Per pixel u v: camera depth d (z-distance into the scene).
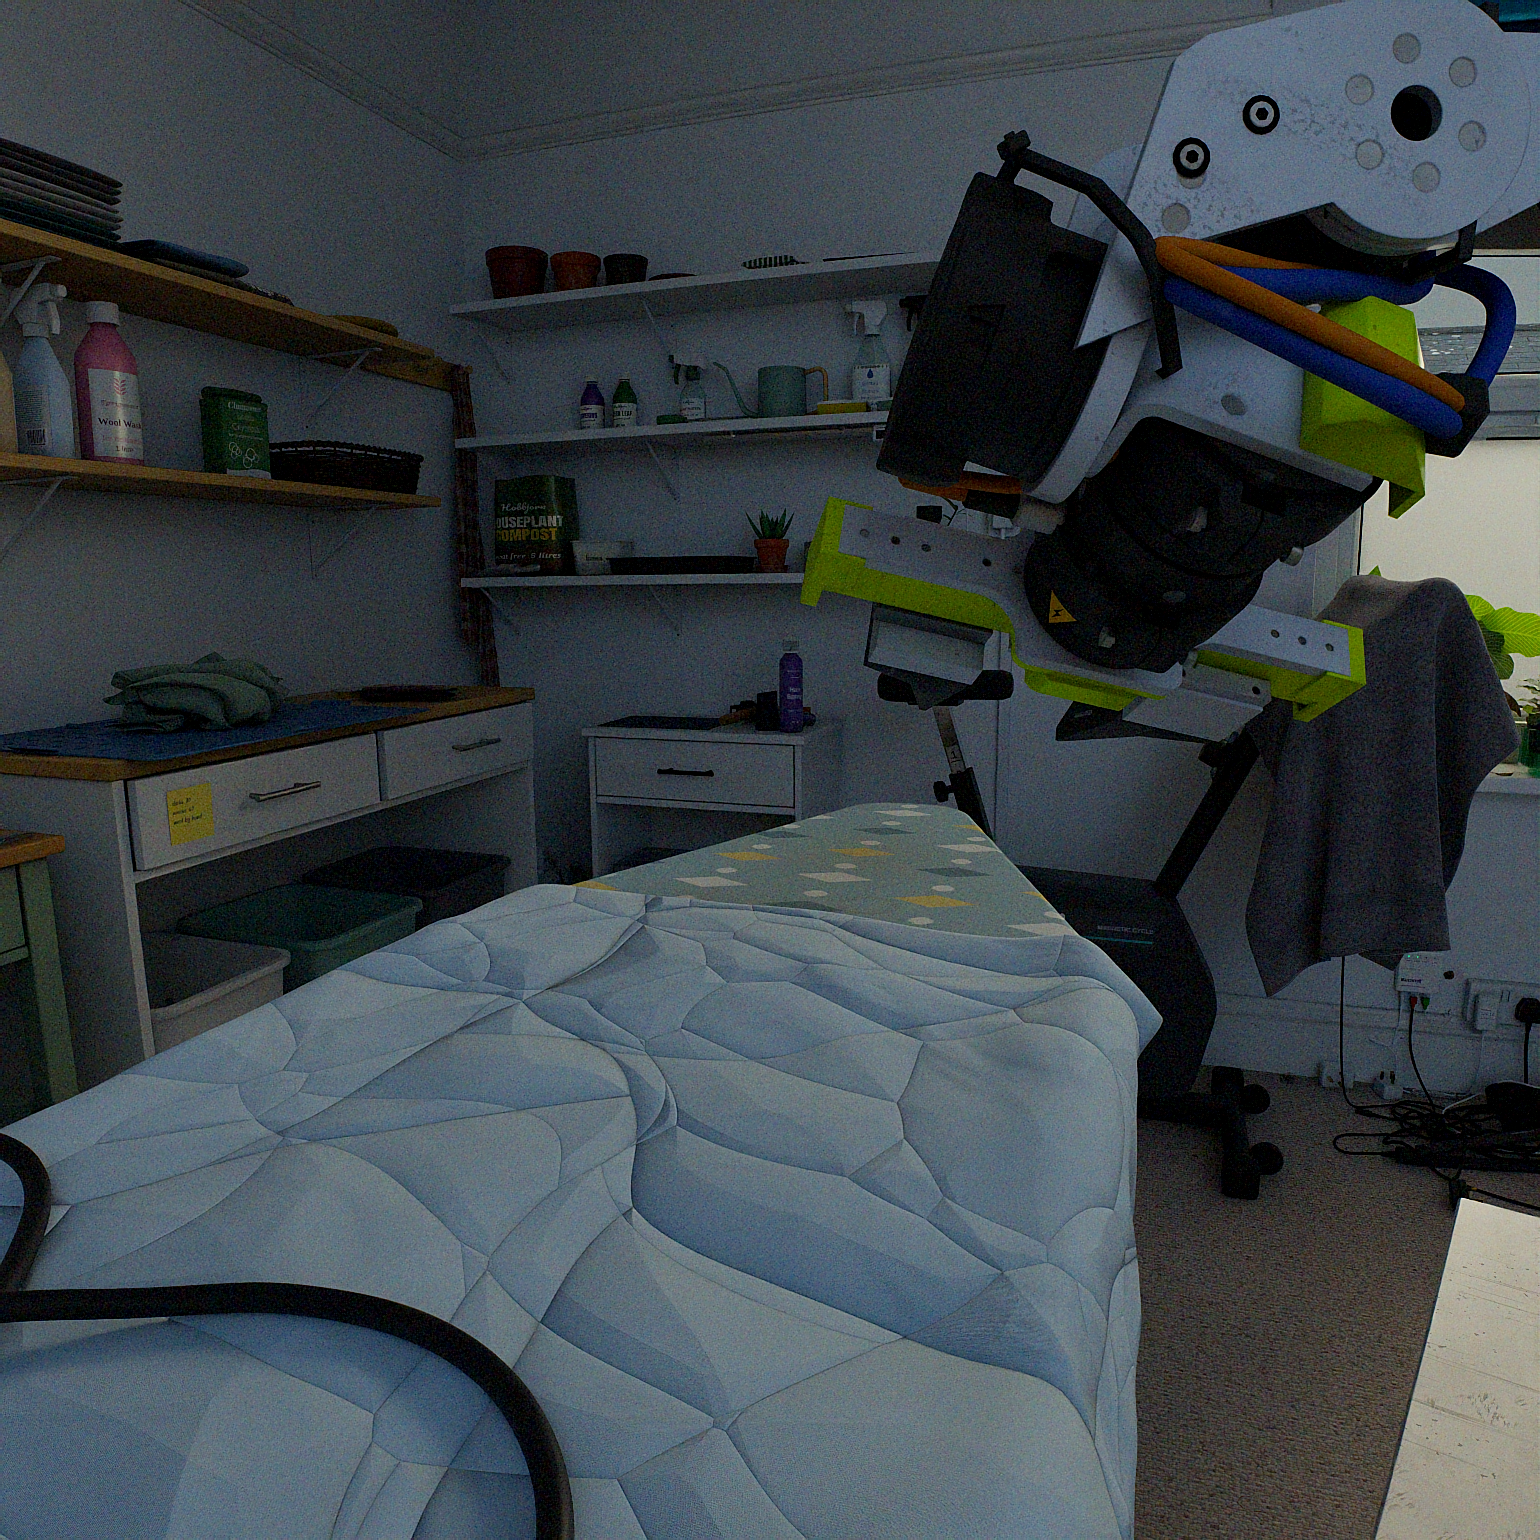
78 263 1.528
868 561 0.336
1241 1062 2.395
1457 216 0.231
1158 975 2.032
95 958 1.455
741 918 0.645
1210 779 2.341
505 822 2.406
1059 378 0.245
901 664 0.370
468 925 0.619
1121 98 2.178
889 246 2.382
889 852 0.808
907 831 0.876
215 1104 0.413
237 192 2.031
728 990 0.532
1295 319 0.211
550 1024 0.492
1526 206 0.235
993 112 2.264
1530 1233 0.546
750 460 2.568
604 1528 0.223
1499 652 2.105
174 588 1.960
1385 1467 1.279
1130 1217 0.361
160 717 1.621
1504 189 0.230
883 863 0.777
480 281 2.726
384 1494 0.229
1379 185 0.230
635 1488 0.233
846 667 2.573
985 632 0.362
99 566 1.809
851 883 0.725
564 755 2.866
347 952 1.874
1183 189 0.230
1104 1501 0.241
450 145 2.622
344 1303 0.285
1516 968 2.195
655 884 0.727
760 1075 0.439
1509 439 2.189
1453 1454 0.404
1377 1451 1.305
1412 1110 2.125
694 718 2.582
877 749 2.580
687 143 2.493
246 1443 0.244
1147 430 0.258
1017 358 0.244
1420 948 1.644
